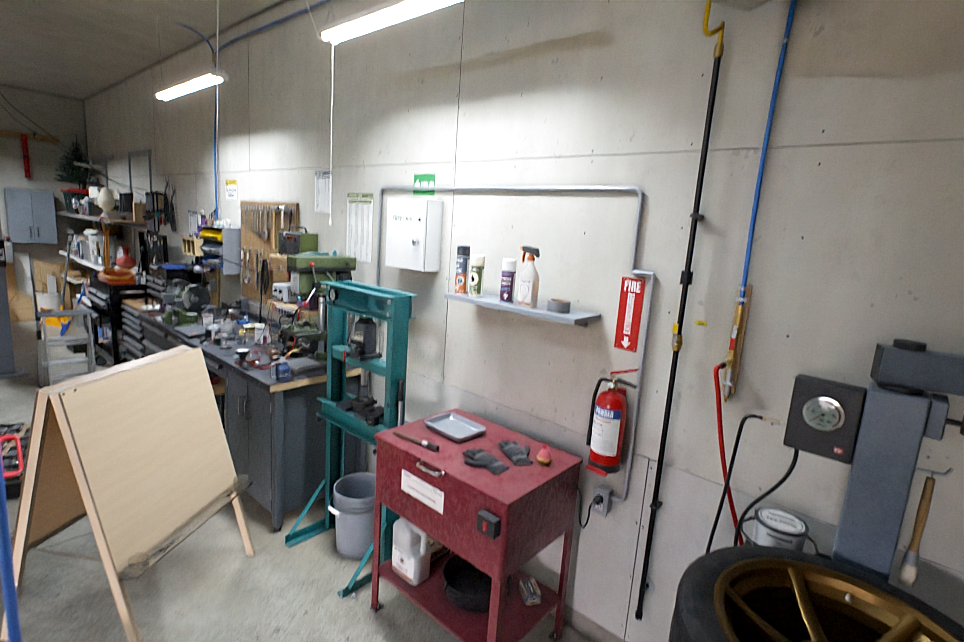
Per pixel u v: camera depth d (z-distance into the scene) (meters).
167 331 3.784
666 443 1.980
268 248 4.017
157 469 2.185
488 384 2.587
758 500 1.556
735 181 1.734
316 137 3.457
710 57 1.752
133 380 2.142
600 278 2.110
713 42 1.741
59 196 7.596
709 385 1.851
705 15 1.552
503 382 2.518
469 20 2.460
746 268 1.706
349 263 3.082
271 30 3.736
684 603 1.185
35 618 2.206
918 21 1.391
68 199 7.098
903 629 1.180
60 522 2.177
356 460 3.322
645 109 1.920
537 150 2.263
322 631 2.244
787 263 1.652
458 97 2.553
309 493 3.085
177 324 3.842
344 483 2.881
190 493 2.339
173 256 5.588
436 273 2.775
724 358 1.808
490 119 2.427
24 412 4.287
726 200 1.758
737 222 1.741
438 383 2.842
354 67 3.105
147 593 2.392
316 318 3.666
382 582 2.573
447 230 2.689
